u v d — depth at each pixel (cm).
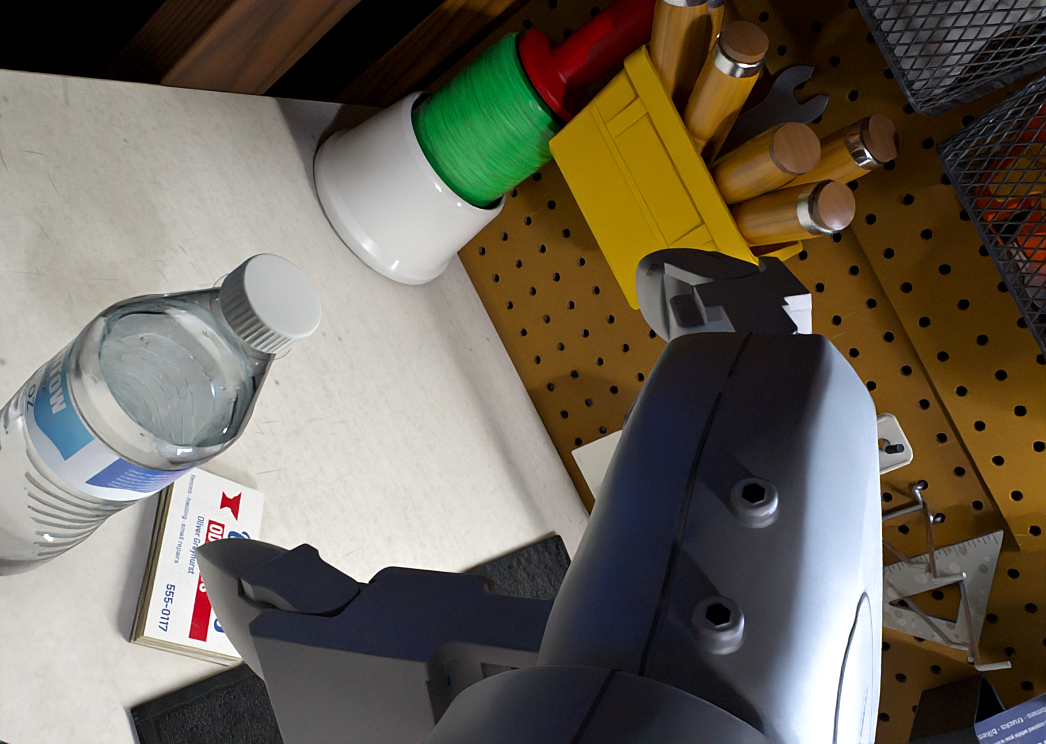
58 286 44.9
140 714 38.8
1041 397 55.7
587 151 55.5
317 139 66.7
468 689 10.6
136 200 51.0
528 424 72.7
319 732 14.8
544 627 13.5
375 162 61.7
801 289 18.2
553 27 66.8
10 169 45.6
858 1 46.0
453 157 60.3
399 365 63.1
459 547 60.0
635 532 12.0
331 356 58.1
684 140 51.3
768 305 17.6
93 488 31.1
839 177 50.6
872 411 15.1
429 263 66.6
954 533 60.4
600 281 69.2
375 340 62.2
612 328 69.5
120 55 57.6
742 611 10.8
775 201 48.2
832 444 12.7
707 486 12.0
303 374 55.5
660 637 10.7
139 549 42.4
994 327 56.1
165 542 42.3
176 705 40.2
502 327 74.4
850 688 11.4
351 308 61.6
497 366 72.7
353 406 57.7
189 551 43.0
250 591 16.1
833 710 10.9
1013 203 46.7
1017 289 47.3
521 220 71.5
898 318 59.3
